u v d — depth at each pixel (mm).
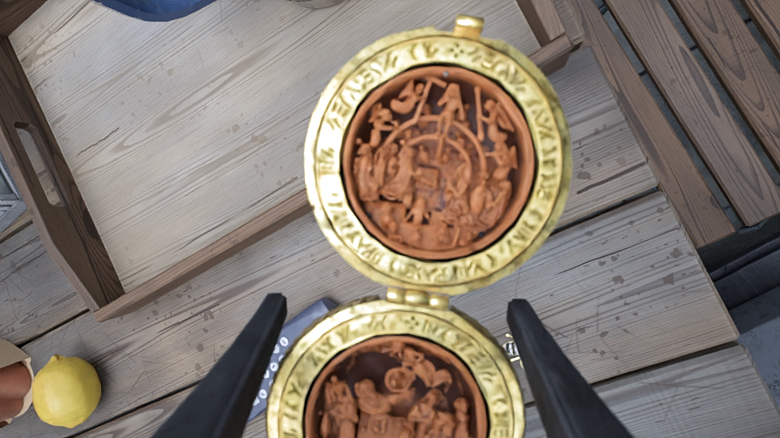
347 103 89
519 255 91
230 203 386
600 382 324
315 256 374
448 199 92
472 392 96
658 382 305
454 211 93
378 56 87
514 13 309
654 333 304
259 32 367
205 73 385
